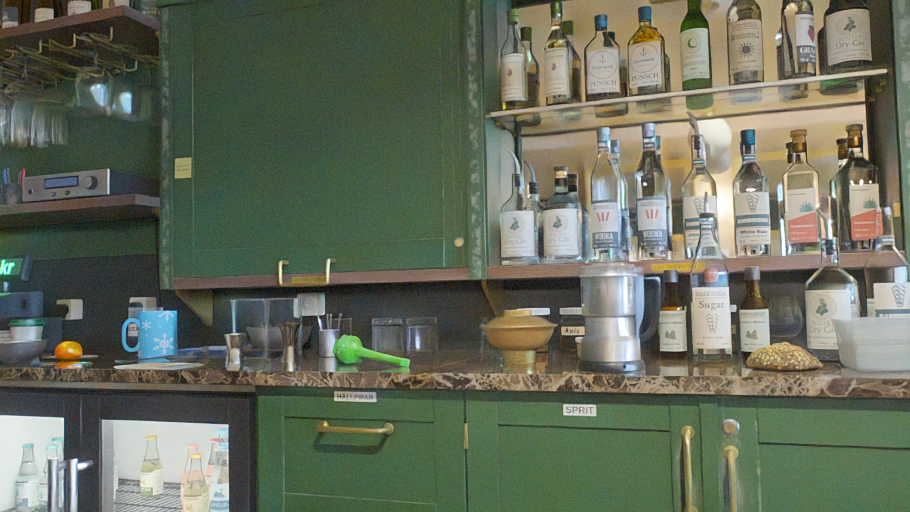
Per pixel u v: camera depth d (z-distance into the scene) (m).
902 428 1.151
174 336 1.977
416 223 1.881
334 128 1.971
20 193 2.419
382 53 1.933
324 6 1.997
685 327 1.575
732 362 1.462
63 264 2.512
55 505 1.653
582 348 1.381
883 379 1.146
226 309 2.284
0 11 2.660
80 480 1.700
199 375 1.571
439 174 1.865
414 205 1.885
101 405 1.689
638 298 1.388
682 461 1.258
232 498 1.561
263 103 2.049
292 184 2.008
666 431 1.272
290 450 1.517
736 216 1.705
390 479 1.440
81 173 2.141
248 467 1.551
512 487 1.358
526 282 1.970
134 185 2.201
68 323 2.494
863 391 1.154
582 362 1.368
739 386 1.214
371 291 2.122
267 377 1.514
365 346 2.121
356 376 1.447
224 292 2.289
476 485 1.377
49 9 2.367
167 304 2.360
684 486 1.255
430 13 1.892
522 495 1.352
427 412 1.416
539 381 1.325
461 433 1.391
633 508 1.285
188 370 1.581
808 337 1.454
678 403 1.264
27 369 1.733
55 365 1.790
